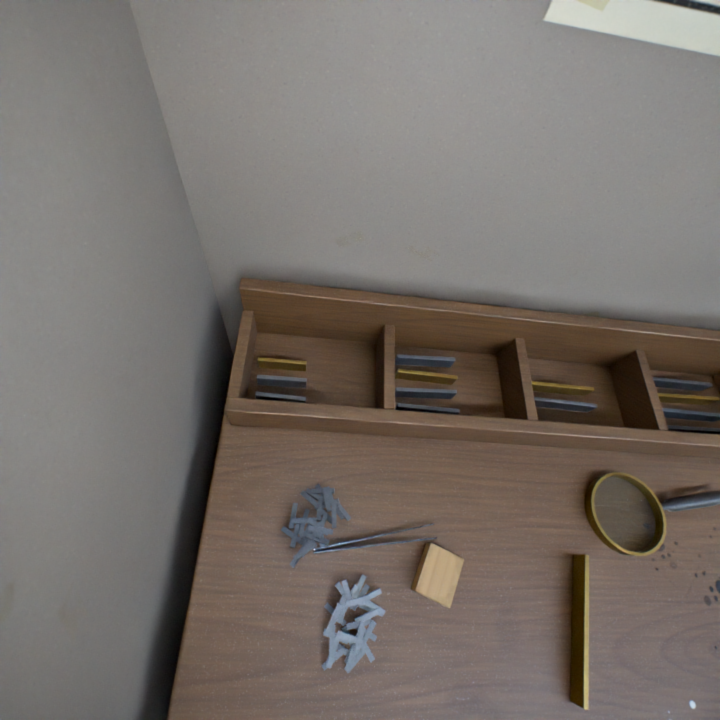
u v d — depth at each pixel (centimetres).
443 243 39.8
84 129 20.0
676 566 44.7
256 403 40.6
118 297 25.0
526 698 37.4
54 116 17.8
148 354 30.4
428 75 26.1
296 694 35.0
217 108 28.4
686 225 36.9
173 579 42.3
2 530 16.9
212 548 38.9
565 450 48.8
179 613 45.9
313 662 36.2
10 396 16.7
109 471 25.9
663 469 49.6
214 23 23.9
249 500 41.2
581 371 54.2
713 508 48.4
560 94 26.9
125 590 30.2
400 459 45.4
